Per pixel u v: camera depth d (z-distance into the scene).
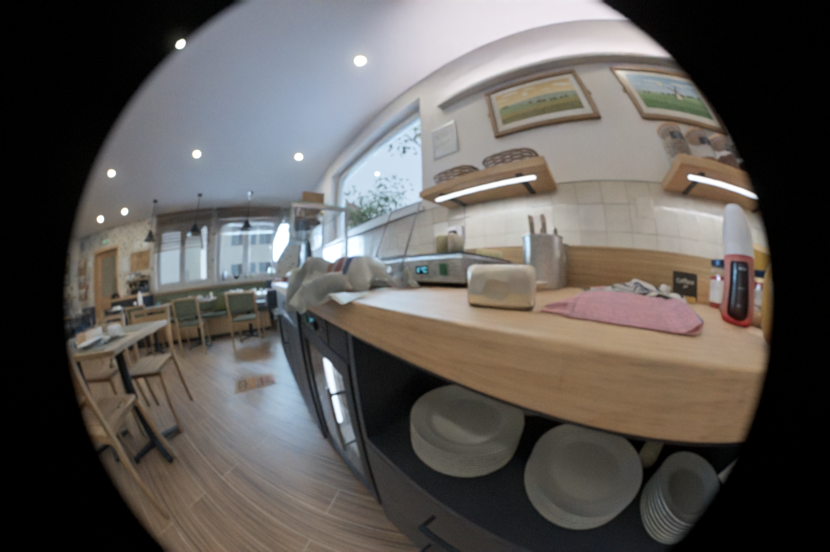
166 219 1.478
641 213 0.331
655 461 0.102
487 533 0.136
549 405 0.086
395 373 0.381
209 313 2.291
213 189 1.679
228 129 0.809
